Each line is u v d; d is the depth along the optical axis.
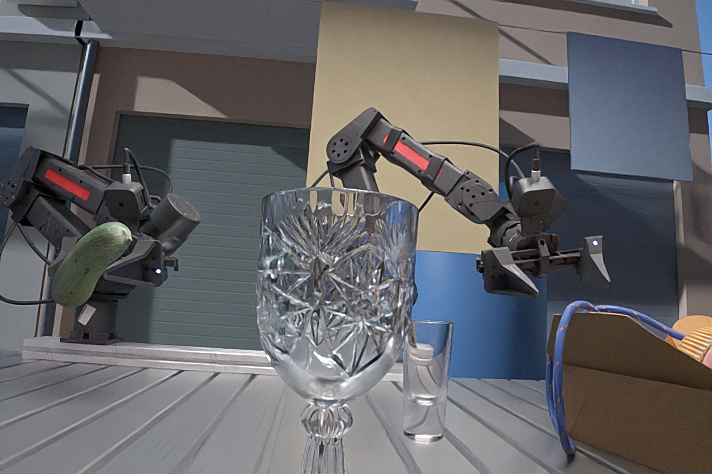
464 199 0.681
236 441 0.363
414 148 0.744
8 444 0.306
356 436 0.400
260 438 0.376
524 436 0.426
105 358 0.668
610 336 0.349
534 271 0.592
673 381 0.321
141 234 0.636
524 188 0.569
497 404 0.581
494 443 0.399
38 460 0.284
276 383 0.629
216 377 0.642
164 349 0.679
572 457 0.366
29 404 0.415
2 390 0.456
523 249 0.593
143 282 0.564
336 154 0.789
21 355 0.684
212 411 0.452
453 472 0.322
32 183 0.784
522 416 0.512
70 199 0.731
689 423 0.312
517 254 0.582
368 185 0.772
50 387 0.492
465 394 0.630
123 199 0.602
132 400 0.469
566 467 0.341
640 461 0.351
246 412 0.459
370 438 0.396
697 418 0.307
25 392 0.466
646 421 0.346
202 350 0.702
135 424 0.386
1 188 0.769
